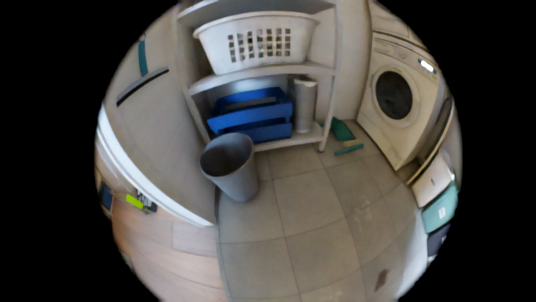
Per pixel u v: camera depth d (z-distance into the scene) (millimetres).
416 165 603
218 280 292
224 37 236
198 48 369
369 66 589
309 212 522
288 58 369
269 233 468
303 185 615
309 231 463
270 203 562
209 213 459
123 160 95
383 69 412
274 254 403
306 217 507
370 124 791
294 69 363
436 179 224
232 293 251
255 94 674
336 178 627
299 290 275
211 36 213
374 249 334
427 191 305
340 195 561
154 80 160
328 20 333
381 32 221
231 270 339
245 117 504
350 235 419
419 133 328
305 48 343
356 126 940
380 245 336
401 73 286
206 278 284
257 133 583
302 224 487
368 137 844
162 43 104
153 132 204
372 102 691
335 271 316
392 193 509
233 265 358
